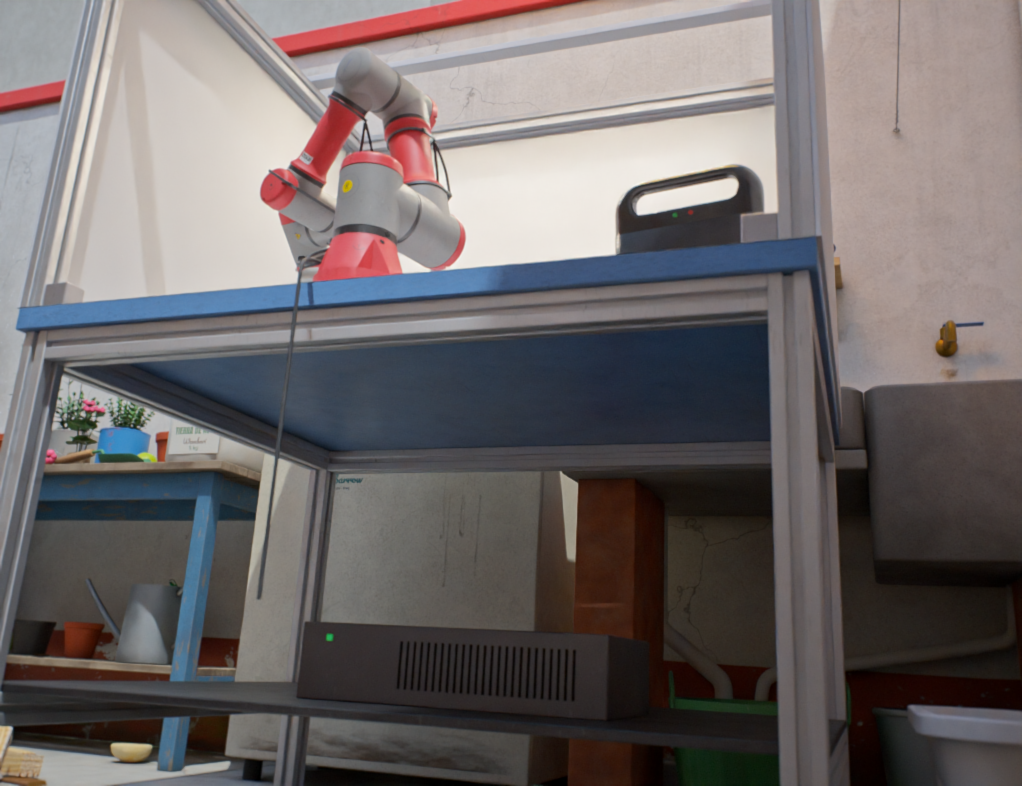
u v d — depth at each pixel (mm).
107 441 3039
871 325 2540
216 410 1766
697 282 1091
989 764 853
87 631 2795
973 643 2118
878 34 2778
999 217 2508
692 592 2498
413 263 2273
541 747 2110
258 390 1671
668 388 1523
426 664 1277
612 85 3041
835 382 1560
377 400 1693
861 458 1877
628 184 2145
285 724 1978
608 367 1434
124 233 1640
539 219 2194
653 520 2227
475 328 1169
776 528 984
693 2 3027
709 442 1860
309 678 1327
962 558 1764
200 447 2614
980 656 2231
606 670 1197
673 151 2132
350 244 1288
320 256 1621
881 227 2608
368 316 1227
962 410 1839
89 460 2882
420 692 1269
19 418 1382
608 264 1124
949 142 2612
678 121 2150
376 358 1454
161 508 3071
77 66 1541
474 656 1259
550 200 2200
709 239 1376
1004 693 2193
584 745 1956
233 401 1756
